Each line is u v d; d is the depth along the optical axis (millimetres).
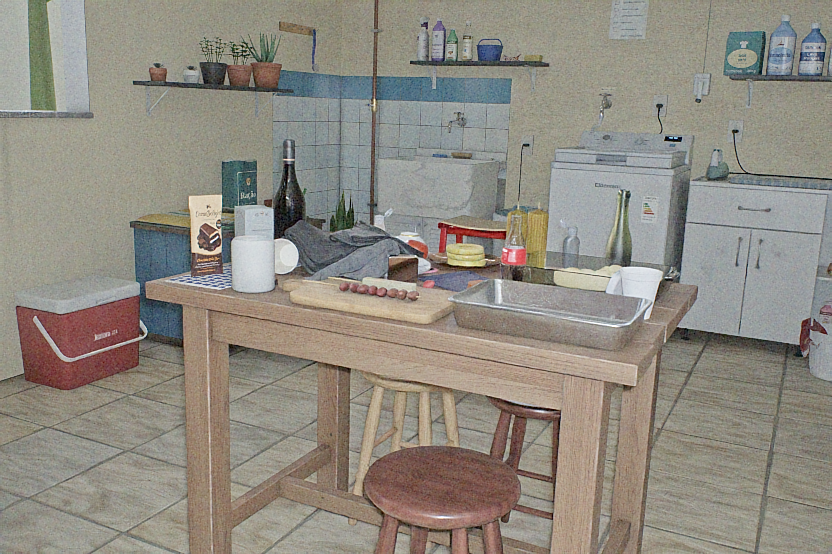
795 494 2492
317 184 5116
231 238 3597
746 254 3926
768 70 3968
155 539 2108
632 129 4436
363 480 2181
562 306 1547
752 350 4031
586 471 1367
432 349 1407
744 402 3285
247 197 4283
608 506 2373
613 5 4366
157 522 2193
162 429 2812
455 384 1470
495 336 1377
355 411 3040
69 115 3342
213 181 4230
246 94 4383
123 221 3709
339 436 2270
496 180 4695
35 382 3213
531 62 4453
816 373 3634
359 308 1490
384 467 1542
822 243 4088
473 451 1626
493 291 1600
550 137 4652
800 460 2742
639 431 1859
